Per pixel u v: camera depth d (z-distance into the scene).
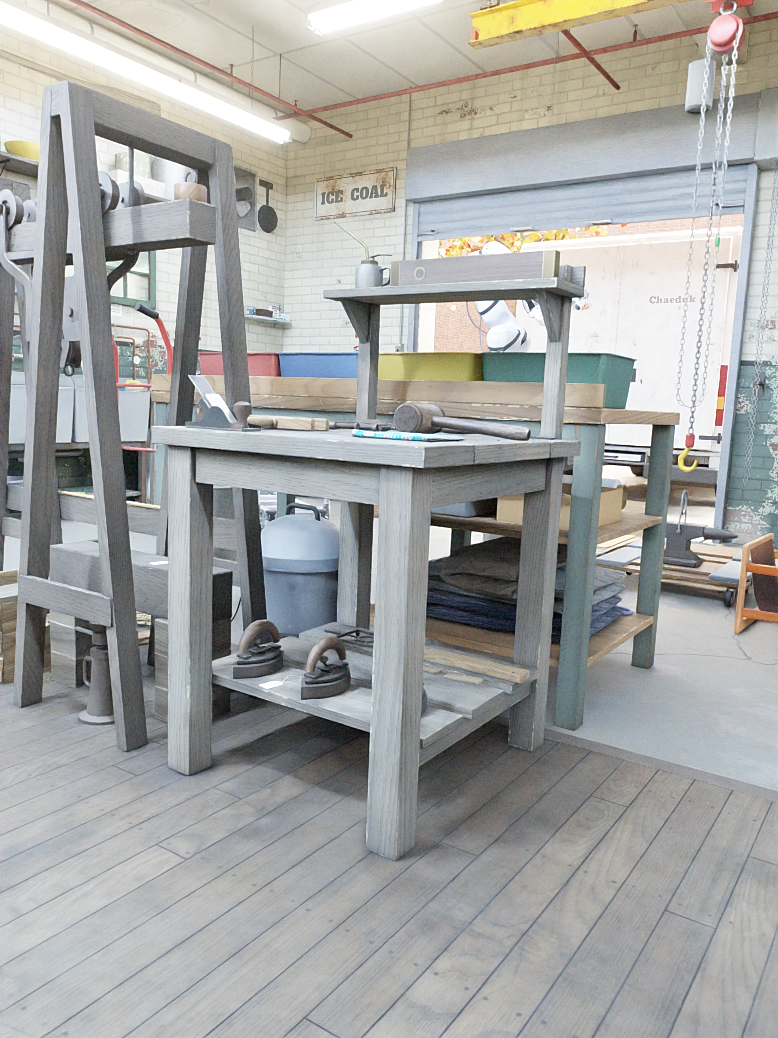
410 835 1.548
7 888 1.380
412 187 6.412
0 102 5.130
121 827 1.591
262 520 4.168
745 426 5.412
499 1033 1.106
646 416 2.338
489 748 2.035
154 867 1.461
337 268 7.145
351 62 6.112
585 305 7.151
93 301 1.856
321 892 1.409
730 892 1.458
